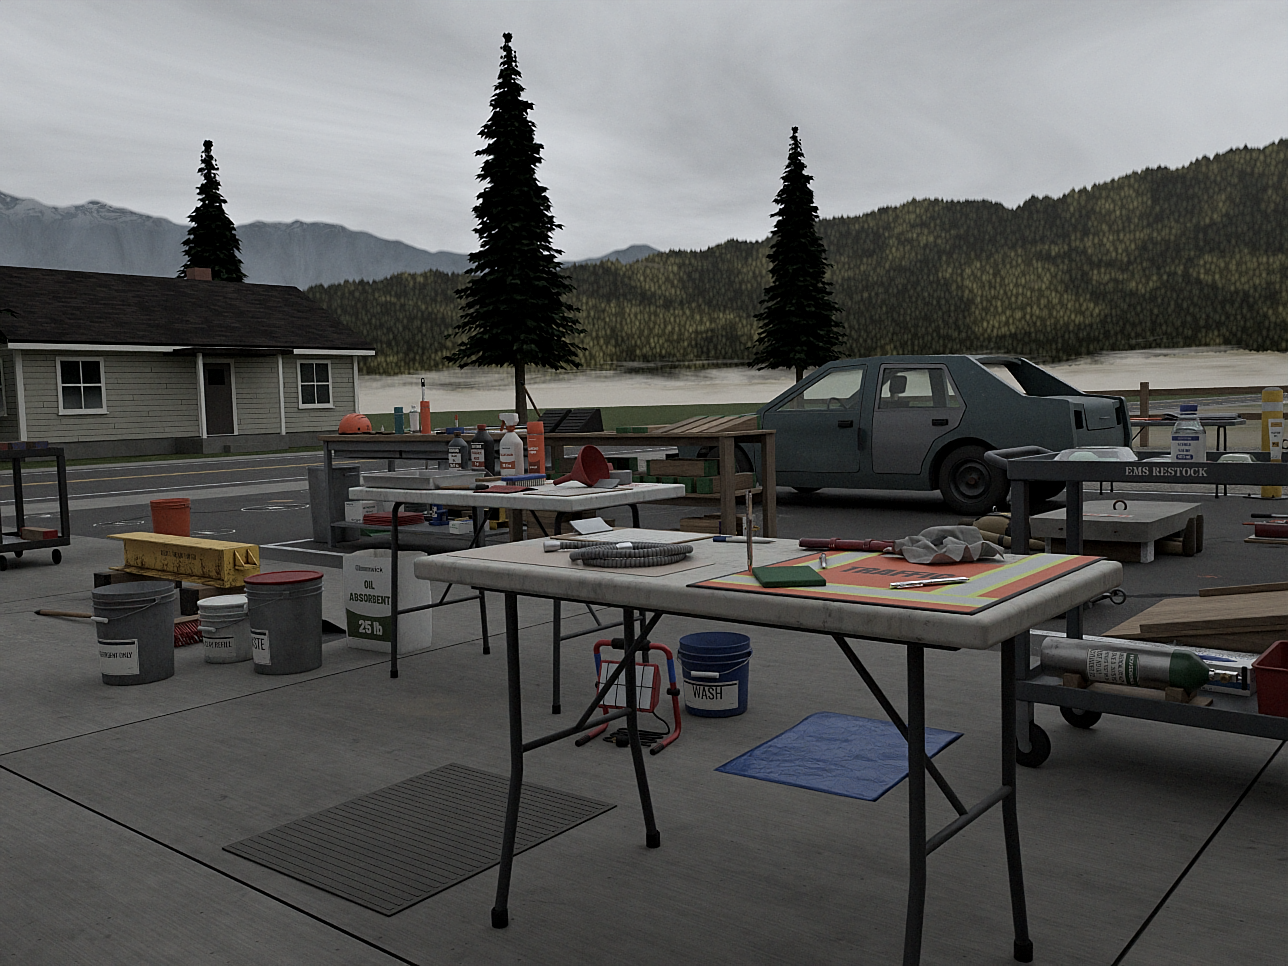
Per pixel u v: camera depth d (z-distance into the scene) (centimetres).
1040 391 1036.3
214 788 306.2
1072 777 295.5
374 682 420.4
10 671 456.4
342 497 870.6
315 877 244.1
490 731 352.6
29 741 356.1
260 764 326.0
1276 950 202.1
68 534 788.2
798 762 313.4
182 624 499.1
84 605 612.5
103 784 312.2
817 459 1020.0
